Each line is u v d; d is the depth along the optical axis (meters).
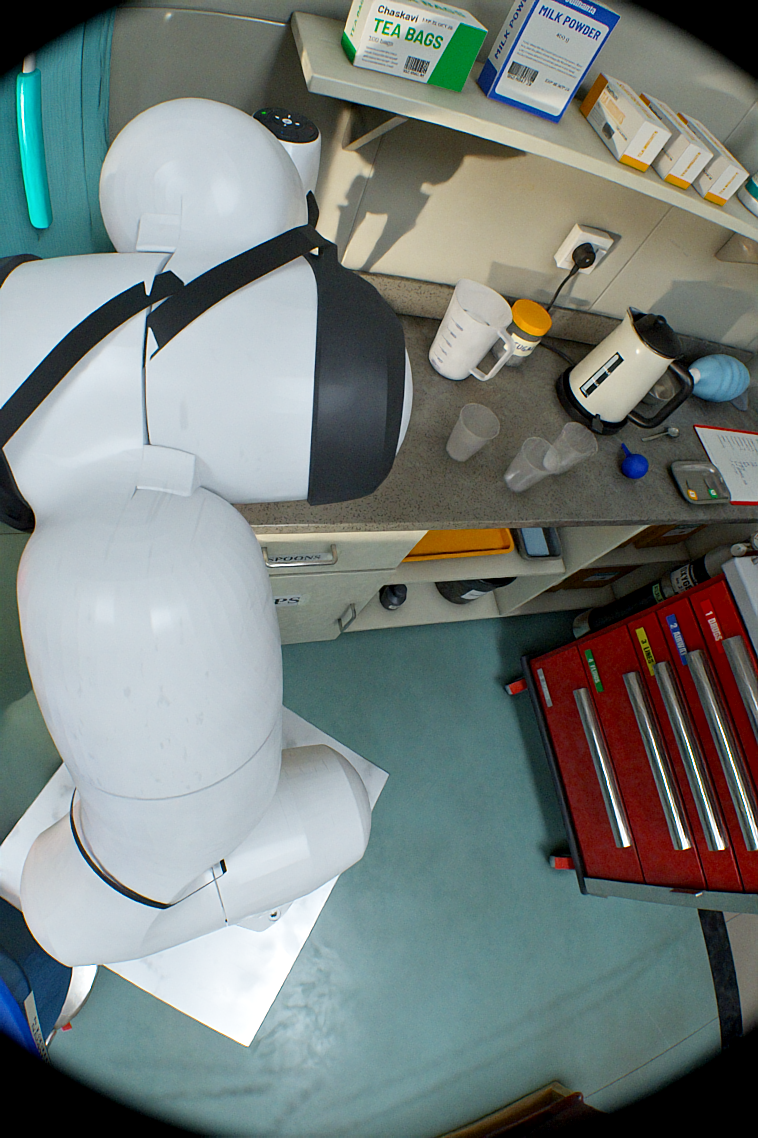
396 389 0.215
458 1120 1.153
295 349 0.199
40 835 0.326
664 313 1.214
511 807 1.583
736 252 1.007
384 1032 1.218
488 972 1.357
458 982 1.323
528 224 0.937
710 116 0.757
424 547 1.310
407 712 1.608
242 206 0.224
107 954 0.297
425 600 1.669
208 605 0.178
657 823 1.152
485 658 1.774
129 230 0.224
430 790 1.530
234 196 0.220
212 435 0.202
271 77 0.641
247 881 0.330
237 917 0.336
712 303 1.202
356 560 1.001
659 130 0.598
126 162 0.210
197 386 0.192
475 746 1.631
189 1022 1.103
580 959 1.443
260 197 0.227
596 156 0.620
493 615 1.727
